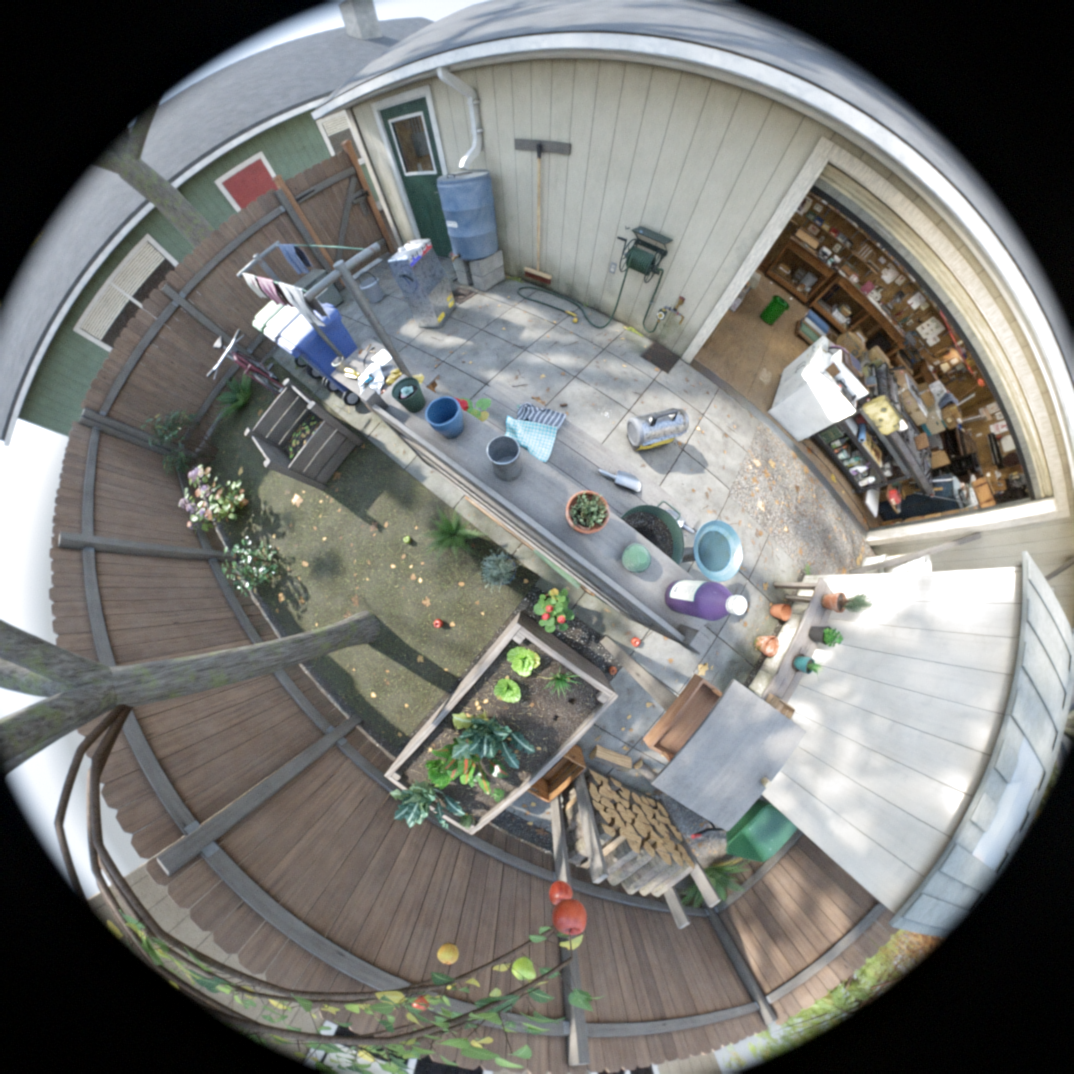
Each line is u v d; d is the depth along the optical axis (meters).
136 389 1.018
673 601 0.545
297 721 1.293
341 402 2.140
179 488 1.696
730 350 2.200
